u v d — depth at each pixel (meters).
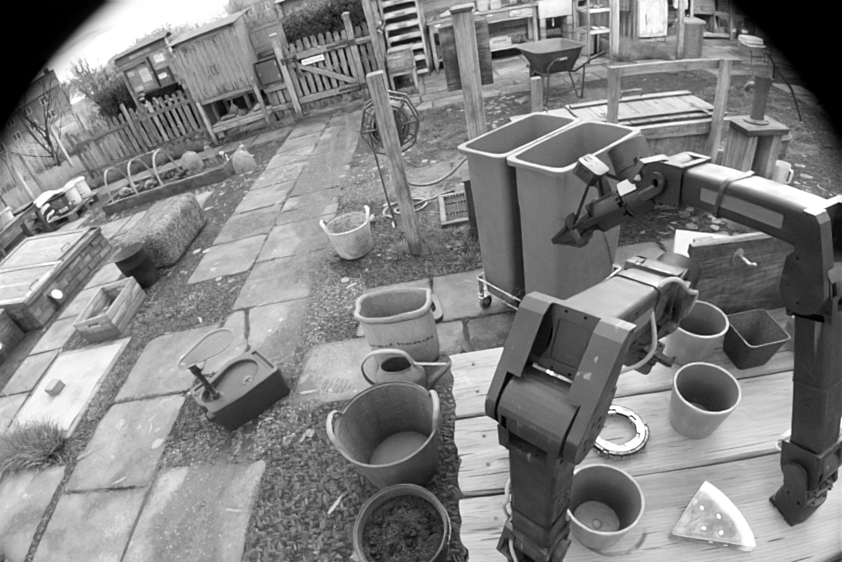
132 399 2.380
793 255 0.402
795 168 2.766
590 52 6.202
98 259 4.140
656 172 0.555
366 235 2.897
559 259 1.649
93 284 3.759
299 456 1.851
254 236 3.626
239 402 1.960
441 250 2.821
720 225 2.422
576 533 0.575
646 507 0.621
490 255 1.985
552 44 4.814
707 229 2.417
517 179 1.559
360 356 2.232
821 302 0.389
